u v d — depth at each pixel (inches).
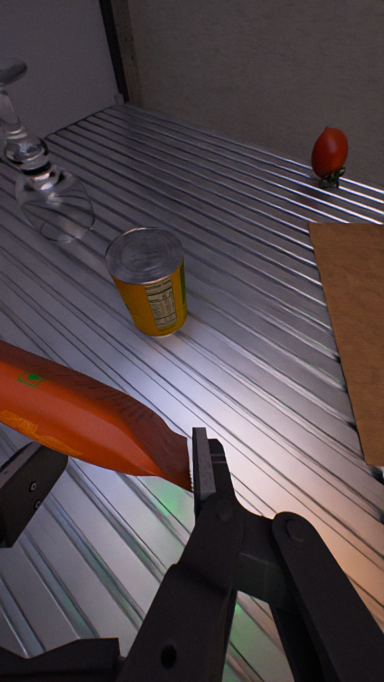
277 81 23.98
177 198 16.11
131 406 4.34
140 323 10.15
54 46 18.28
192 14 24.42
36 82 18.62
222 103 28.55
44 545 7.51
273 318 11.36
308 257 13.15
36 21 16.88
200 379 10.45
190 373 10.60
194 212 15.33
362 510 7.71
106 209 15.74
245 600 7.13
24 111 19.01
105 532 7.62
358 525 7.53
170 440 4.91
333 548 7.28
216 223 14.75
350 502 7.82
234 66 25.29
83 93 21.40
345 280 12.16
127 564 7.24
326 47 20.42
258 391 10.13
